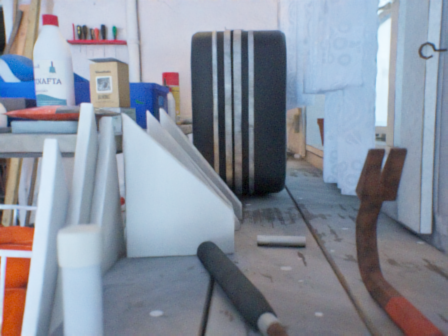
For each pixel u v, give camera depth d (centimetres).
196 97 90.9
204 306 41.9
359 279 48.3
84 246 27.8
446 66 58.2
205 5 305.7
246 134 91.3
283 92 90.6
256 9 305.3
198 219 56.5
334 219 76.3
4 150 82.7
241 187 93.2
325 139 83.5
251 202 92.3
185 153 71.8
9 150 82.7
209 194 56.3
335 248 59.6
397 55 121.8
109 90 102.1
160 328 37.7
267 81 90.1
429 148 61.1
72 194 46.8
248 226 71.9
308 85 105.6
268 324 33.9
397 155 40.3
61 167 44.6
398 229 69.4
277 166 91.8
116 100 101.6
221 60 89.9
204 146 91.8
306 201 92.8
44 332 43.2
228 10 305.7
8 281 62.9
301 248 59.6
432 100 60.4
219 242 57.0
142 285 47.3
